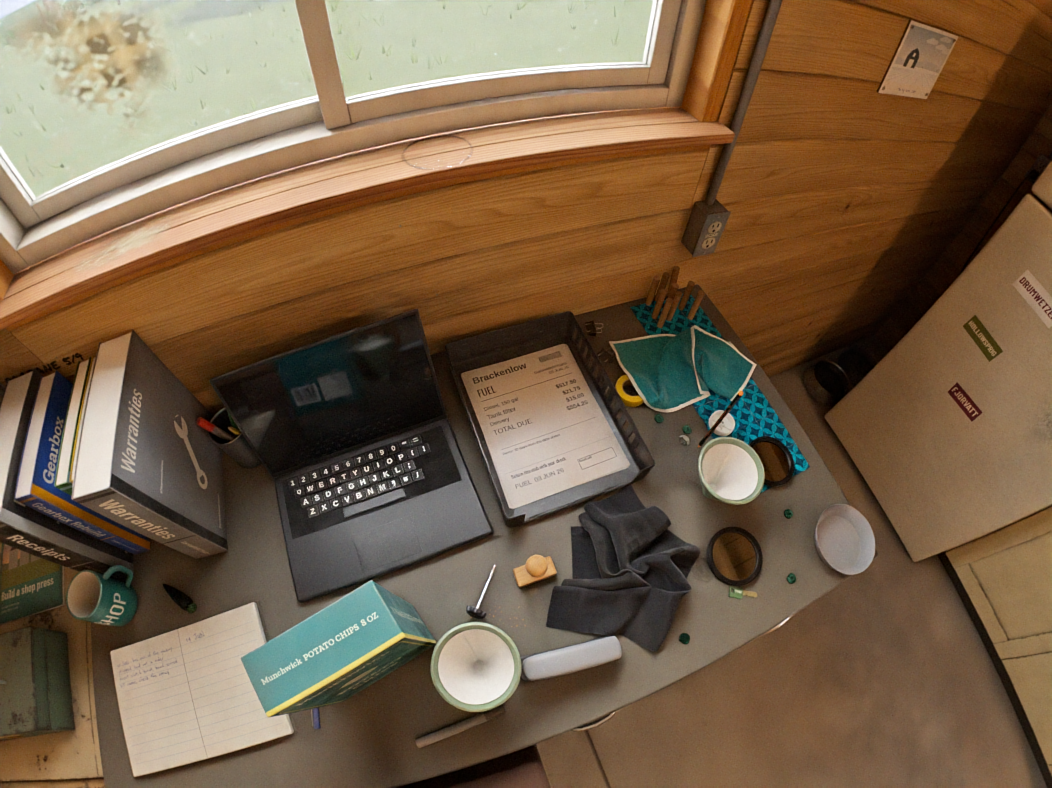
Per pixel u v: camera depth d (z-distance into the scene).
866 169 0.871
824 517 0.706
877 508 1.456
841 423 1.547
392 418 0.762
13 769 0.430
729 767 1.026
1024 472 0.859
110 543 0.600
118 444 0.472
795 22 0.526
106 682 0.532
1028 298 0.776
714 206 0.790
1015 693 0.967
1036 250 0.725
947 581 1.273
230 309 0.639
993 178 1.111
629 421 0.762
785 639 1.228
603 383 0.871
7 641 0.490
